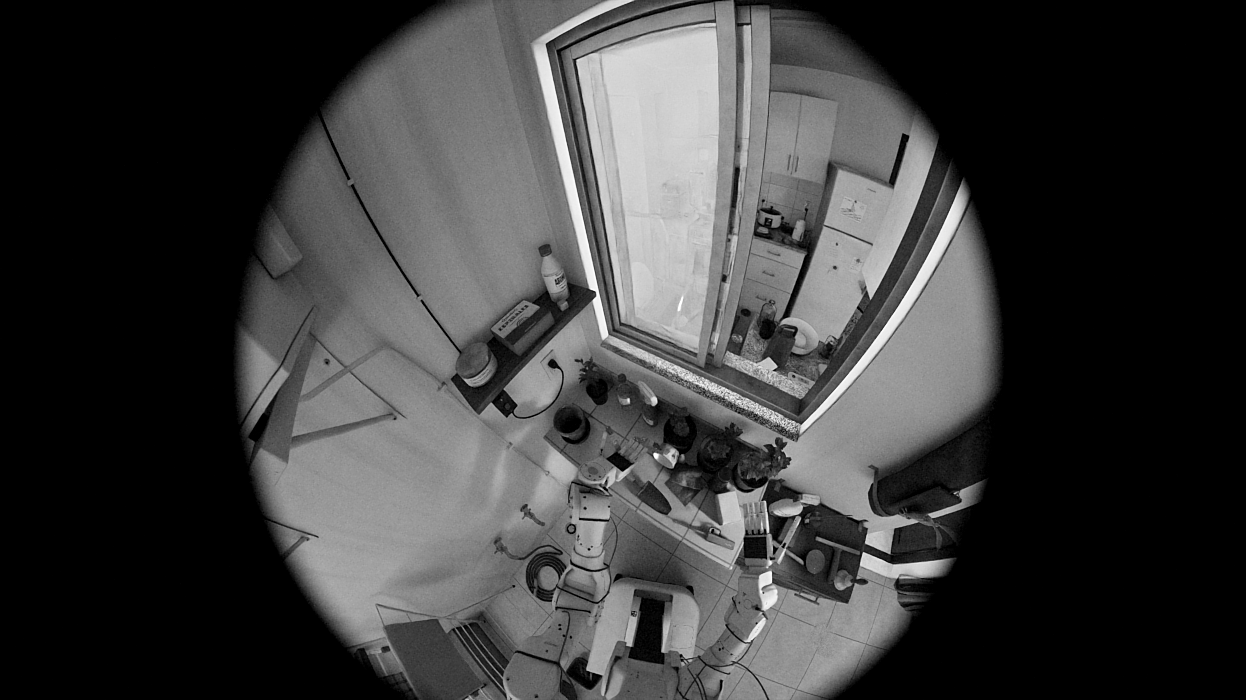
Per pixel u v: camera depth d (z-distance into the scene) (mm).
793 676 570
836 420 467
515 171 488
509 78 335
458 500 704
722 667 313
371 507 411
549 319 616
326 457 295
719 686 292
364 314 331
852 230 1218
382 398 411
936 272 162
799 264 1784
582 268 717
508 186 495
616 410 1066
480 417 700
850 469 518
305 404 246
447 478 641
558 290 662
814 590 523
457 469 670
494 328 603
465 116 322
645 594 1000
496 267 572
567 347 954
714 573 1151
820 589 516
